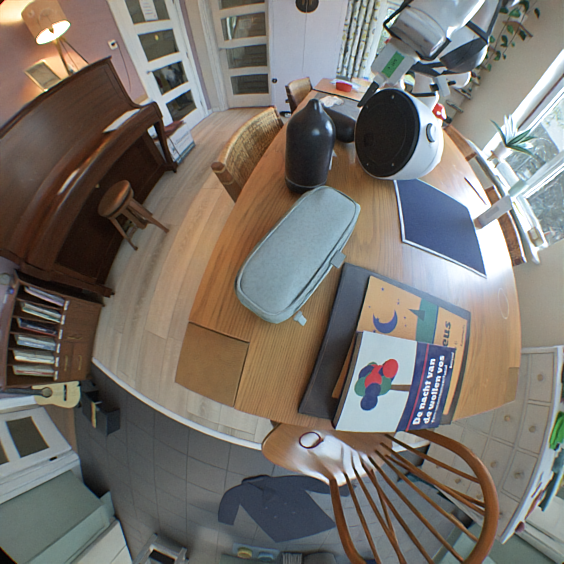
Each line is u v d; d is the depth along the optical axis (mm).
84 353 700
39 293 375
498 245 329
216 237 1154
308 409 201
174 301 1001
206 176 1372
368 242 300
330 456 399
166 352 892
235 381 222
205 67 1202
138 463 545
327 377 217
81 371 636
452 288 275
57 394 396
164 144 1037
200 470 620
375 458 376
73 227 583
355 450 397
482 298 268
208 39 788
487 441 285
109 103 438
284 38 750
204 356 232
